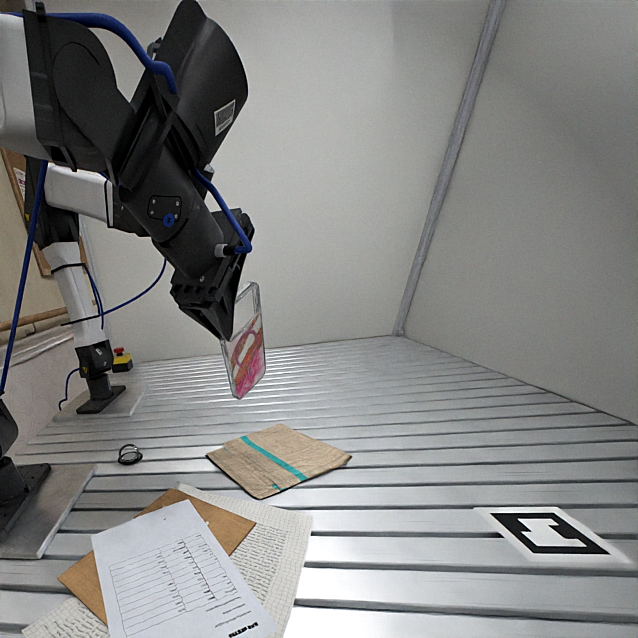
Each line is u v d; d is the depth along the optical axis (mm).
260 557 329
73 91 212
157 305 1075
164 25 706
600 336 472
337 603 279
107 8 703
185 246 299
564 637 228
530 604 251
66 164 274
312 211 868
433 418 526
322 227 886
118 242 977
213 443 561
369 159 791
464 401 562
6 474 423
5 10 1720
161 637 267
